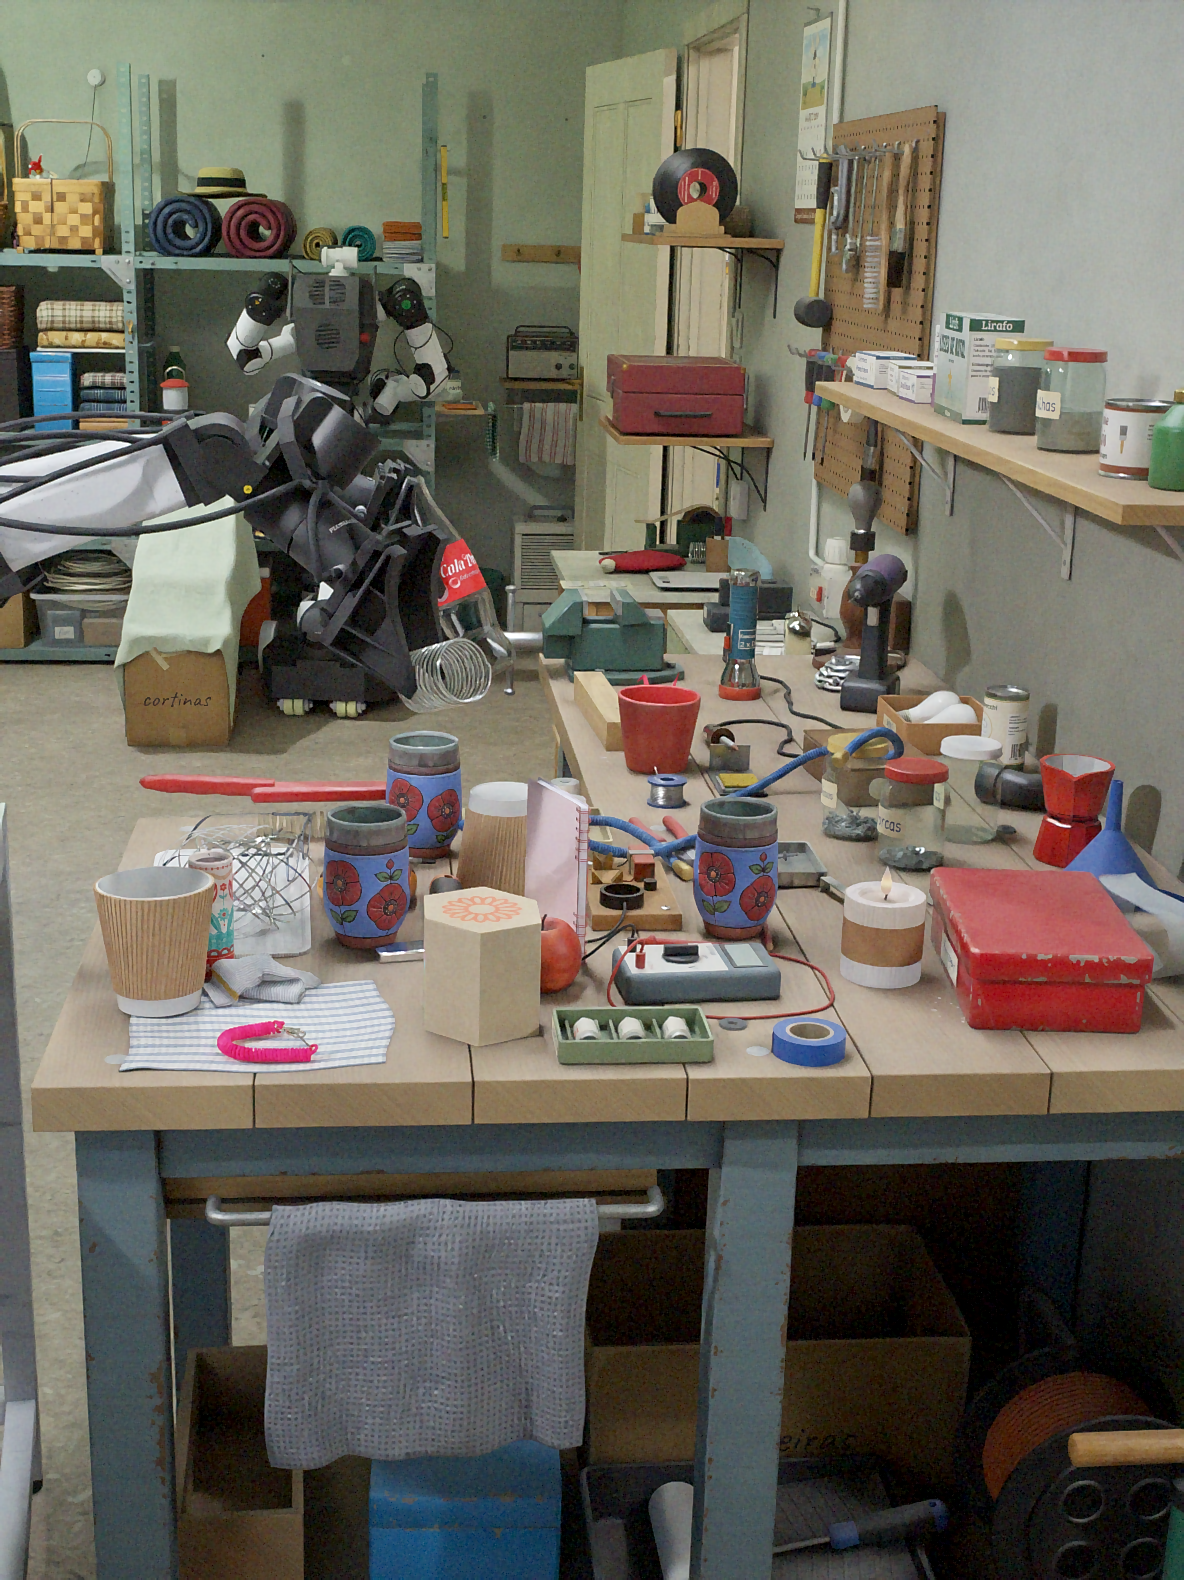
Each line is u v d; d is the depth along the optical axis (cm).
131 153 664.1
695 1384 218.7
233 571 622.0
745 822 194.1
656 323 597.7
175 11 722.8
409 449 699.1
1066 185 259.2
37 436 157.0
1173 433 193.1
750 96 482.1
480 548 786.4
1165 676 226.7
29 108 727.0
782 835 233.2
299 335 630.6
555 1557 201.1
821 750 249.5
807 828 236.1
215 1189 175.3
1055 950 176.6
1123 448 202.1
